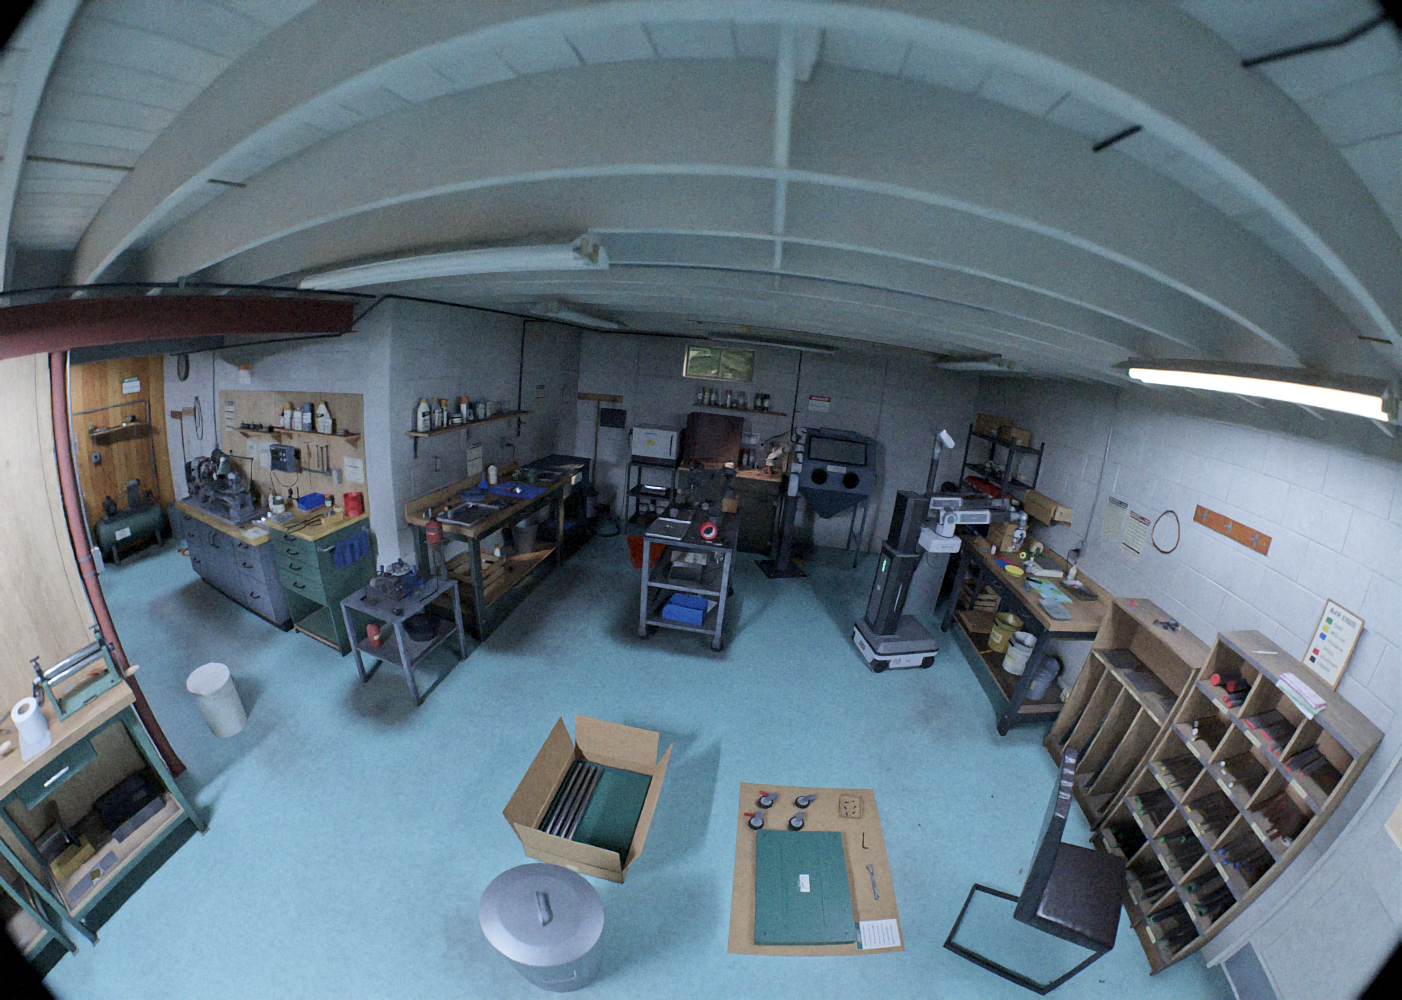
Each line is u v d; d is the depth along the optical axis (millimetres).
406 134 682
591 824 1761
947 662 3308
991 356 2585
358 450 2622
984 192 596
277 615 2424
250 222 772
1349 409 394
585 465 4946
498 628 3248
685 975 1089
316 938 773
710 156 647
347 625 2206
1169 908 787
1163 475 1968
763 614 3948
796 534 5701
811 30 300
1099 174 538
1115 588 2304
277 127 335
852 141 609
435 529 2475
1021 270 955
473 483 3621
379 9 269
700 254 1438
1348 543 624
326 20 272
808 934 1251
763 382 5319
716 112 624
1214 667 1155
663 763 1955
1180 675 1543
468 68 575
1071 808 1727
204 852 798
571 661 3015
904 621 3440
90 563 782
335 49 286
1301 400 577
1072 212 572
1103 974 713
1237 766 860
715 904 1426
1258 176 187
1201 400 1640
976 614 3628
